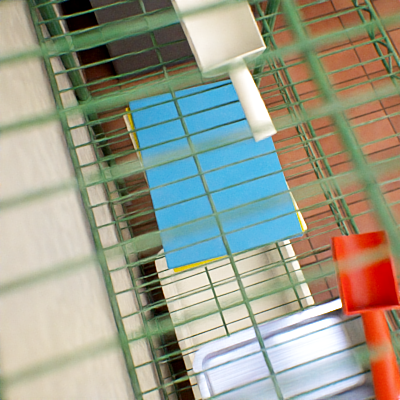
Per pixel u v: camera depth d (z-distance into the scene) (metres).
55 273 0.154
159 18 0.185
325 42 0.184
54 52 0.182
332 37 0.184
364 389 0.859
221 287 1.394
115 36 0.184
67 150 0.631
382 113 1.864
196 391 1.153
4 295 0.231
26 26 0.621
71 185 0.164
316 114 0.174
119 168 0.166
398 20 0.187
